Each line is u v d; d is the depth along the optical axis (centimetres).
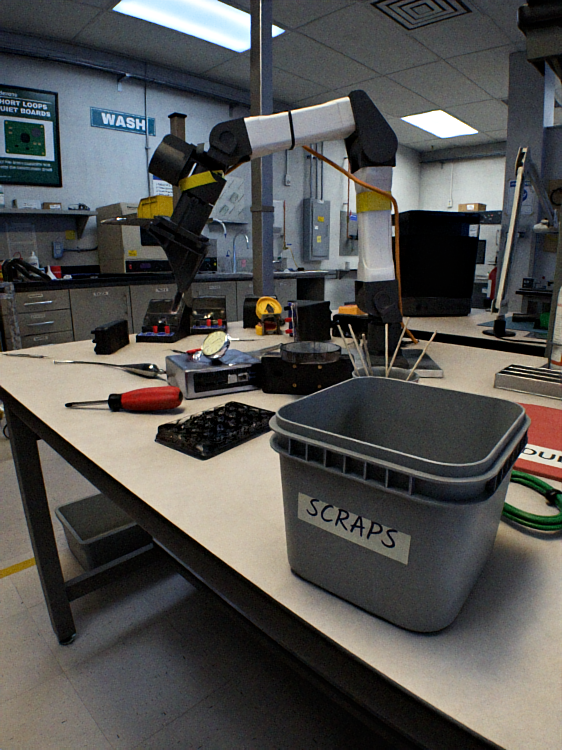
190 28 303.2
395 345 82.9
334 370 65.4
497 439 29.7
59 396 66.2
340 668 23.0
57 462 225.6
